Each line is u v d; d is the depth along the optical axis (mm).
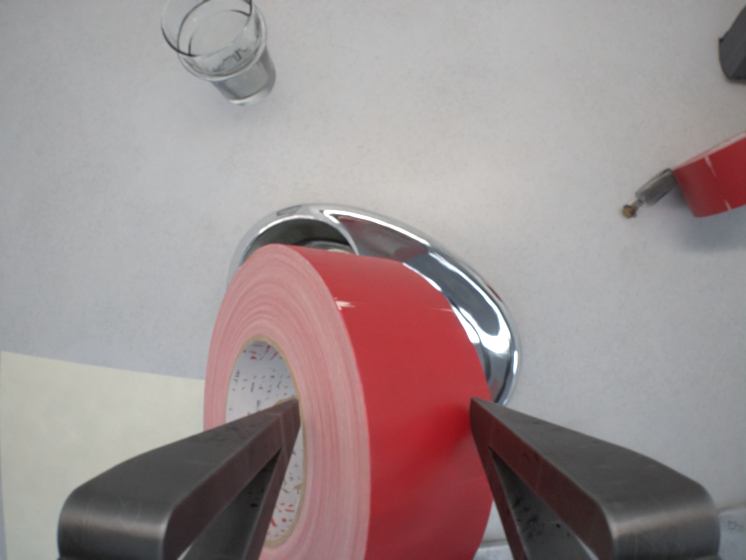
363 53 455
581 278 443
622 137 444
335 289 141
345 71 455
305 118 456
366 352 129
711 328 437
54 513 458
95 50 466
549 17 449
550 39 448
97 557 64
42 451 460
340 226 391
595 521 67
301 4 458
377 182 452
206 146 459
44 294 463
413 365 136
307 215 384
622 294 441
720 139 440
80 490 69
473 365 150
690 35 442
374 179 452
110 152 463
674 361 438
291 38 458
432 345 145
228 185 457
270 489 114
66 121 466
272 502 116
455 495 132
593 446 89
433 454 128
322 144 454
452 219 449
